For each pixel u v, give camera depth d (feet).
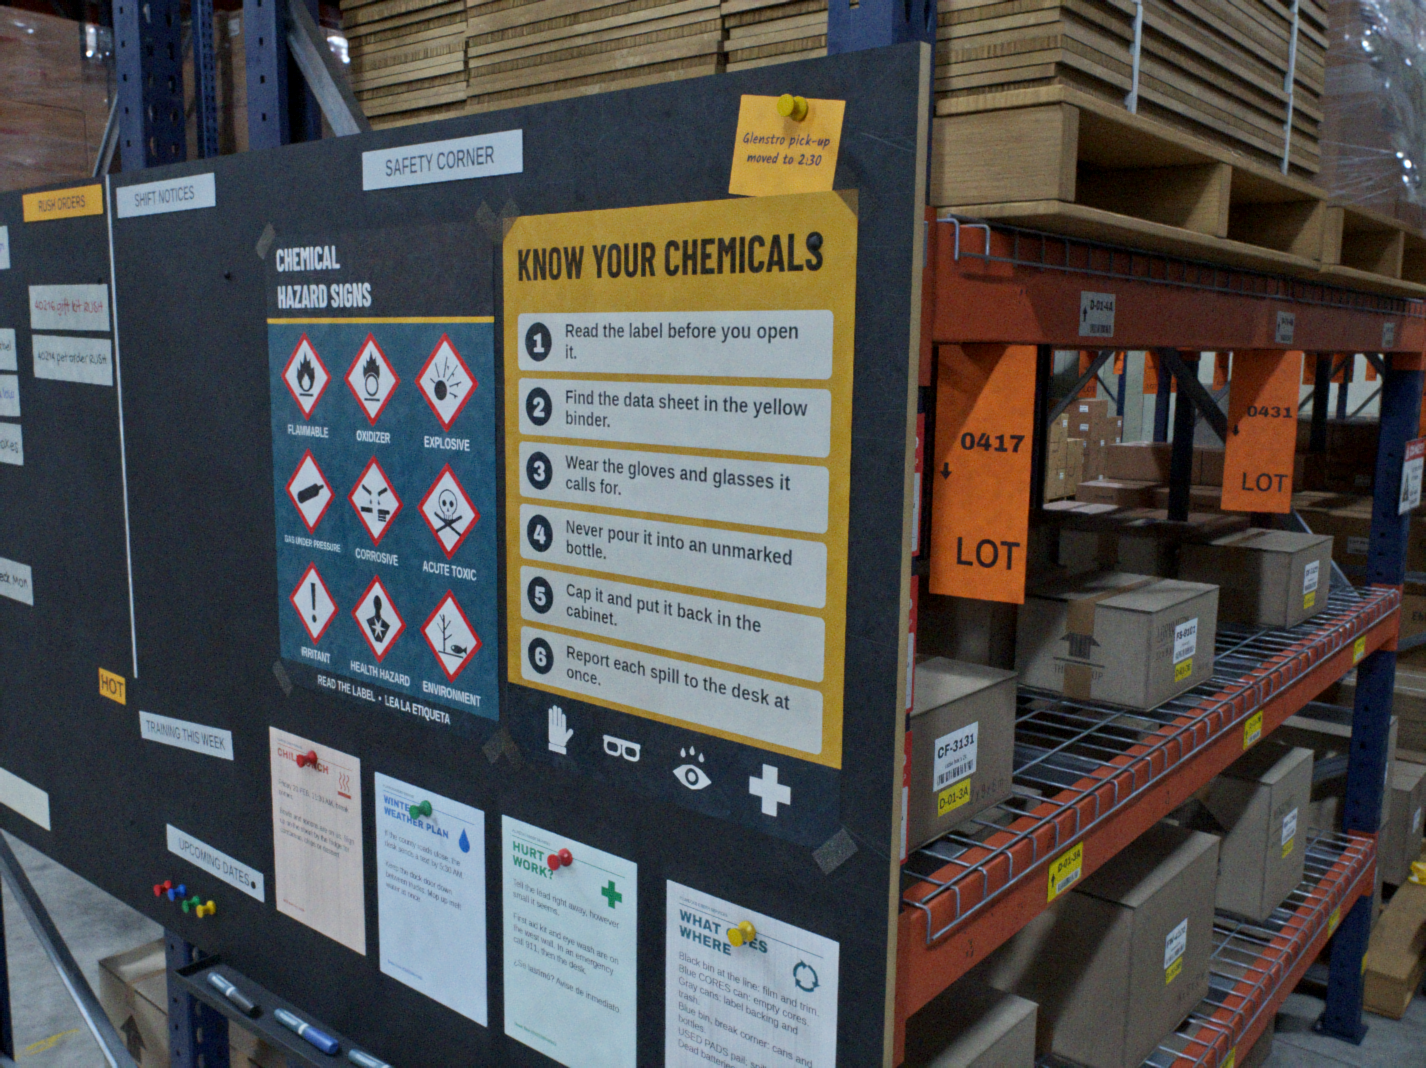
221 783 6.246
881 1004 3.803
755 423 3.869
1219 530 9.581
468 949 5.092
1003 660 7.365
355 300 5.108
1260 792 8.894
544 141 4.324
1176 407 19.461
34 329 7.051
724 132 3.828
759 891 4.066
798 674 3.867
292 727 5.768
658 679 4.250
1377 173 7.494
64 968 8.472
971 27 4.220
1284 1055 10.717
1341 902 9.656
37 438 7.179
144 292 6.210
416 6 5.991
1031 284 4.479
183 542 6.230
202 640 6.214
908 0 3.881
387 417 5.055
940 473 4.593
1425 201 8.634
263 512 5.729
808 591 3.809
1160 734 6.339
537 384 4.474
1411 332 9.650
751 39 4.788
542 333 4.430
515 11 5.593
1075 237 4.746
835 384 3.666
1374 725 10.584
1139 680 6.639
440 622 4.978
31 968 11.943
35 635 7.491
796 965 3.998
